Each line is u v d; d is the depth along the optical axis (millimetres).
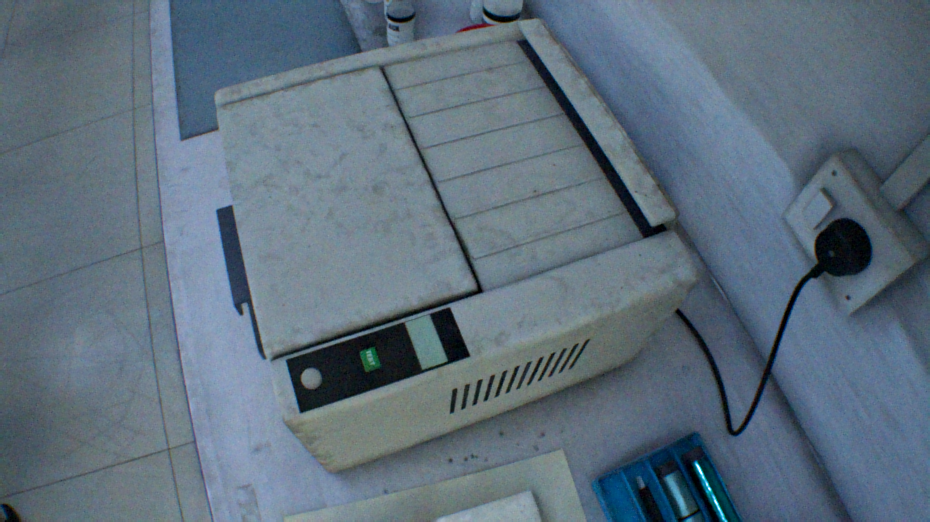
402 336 430
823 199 463
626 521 556
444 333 434
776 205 576
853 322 511
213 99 818
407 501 558
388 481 568
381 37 910
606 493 570
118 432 1279
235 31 902
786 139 534
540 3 934
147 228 1579
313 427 413
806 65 480
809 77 481
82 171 1673
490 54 610
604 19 775
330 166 509
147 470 1241
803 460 597
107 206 1610
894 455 489
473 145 541
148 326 1427
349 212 485
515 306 449
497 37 617
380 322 442
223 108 540
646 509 563
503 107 569
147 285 1488
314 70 571
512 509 543
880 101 417
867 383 509
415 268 462
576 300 455
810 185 483
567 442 600
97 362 1364
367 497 559
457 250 473
